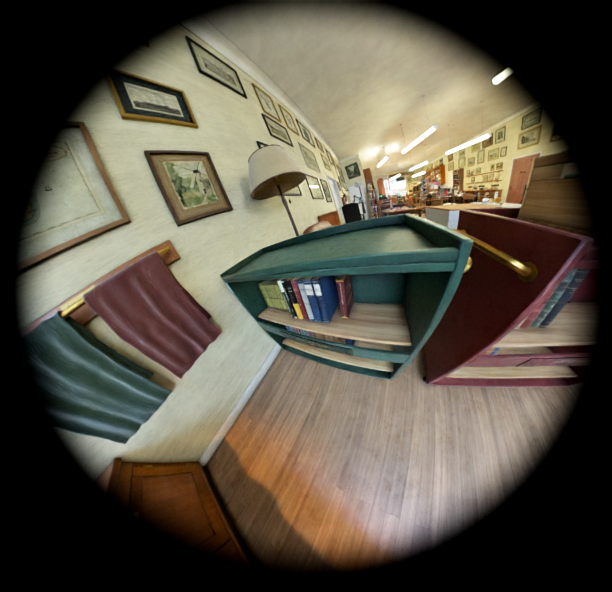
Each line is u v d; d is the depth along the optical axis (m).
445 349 0.320
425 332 0.217
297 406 0.611
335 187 3.267
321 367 0.824
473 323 0.196
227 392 0.592
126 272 0.206
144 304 0.266
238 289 0.629
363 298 0.569
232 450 0.365
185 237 0.464
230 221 0.696
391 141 2.651
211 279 0.612
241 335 0.771
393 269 0.174
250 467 0.283
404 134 2.109
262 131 0.766
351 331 0.438
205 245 0.570
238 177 0.686
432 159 4.146
